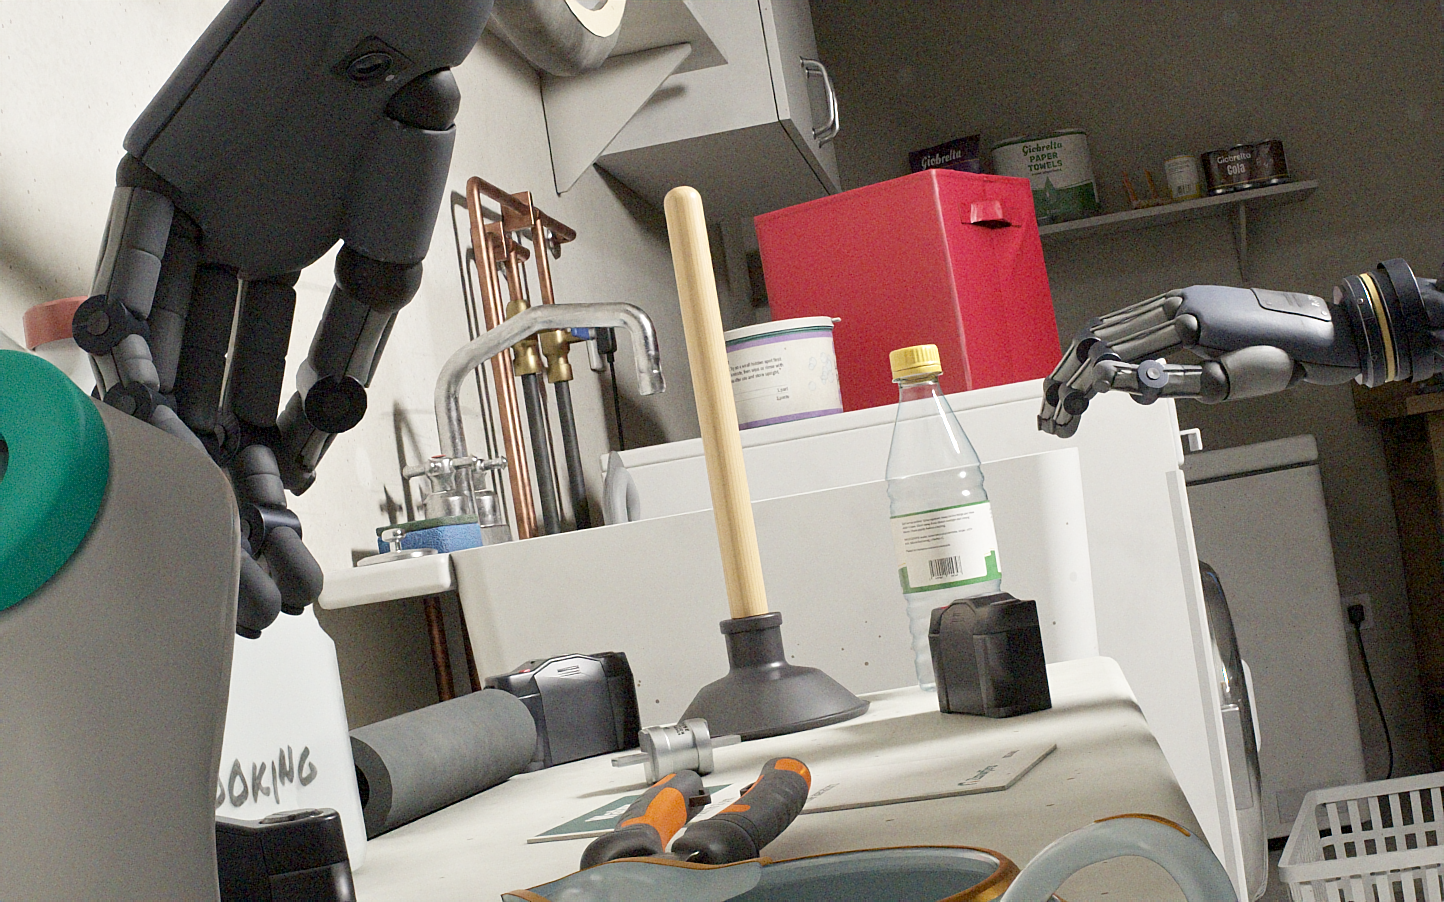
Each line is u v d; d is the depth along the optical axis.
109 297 0.442
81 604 0.219
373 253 0.499
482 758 1.084
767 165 3.466
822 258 2.575
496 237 2.305
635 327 1.876
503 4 1.197
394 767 0.979
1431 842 3.970
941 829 0.737
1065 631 1.547
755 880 0.313
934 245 2.480
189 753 0.229
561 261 2.822
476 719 1.097
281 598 0.488
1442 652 4.664
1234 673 2.355
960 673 1.106
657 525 1.587
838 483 2.285
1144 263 4.855
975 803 0.786
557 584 1.599
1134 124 4.865
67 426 0.218
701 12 3.117
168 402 0.449
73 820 0.217
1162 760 0.831
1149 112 4.861
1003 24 4.918
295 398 0.518
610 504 2.125
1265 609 4.155
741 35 3.107
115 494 0.222
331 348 0.509
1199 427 4.827
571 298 2.848
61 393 0.221
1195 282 4.836
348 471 1.776
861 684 1.569
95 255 1.326
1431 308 1.019
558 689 1.208
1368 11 4.785
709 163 3.357
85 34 1.359
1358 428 4.769
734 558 1.222
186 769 0.228
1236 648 2.379
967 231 2.525
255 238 0.485
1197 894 0.234
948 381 2.480
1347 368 1.036
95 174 1.344
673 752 1.020
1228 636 2.383
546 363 2.625
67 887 0.216
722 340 1.234
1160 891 0.560
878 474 2.278
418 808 1.011
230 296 0.489
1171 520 2.228
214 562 0.242
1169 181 4.651
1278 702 4.146
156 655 0.228
